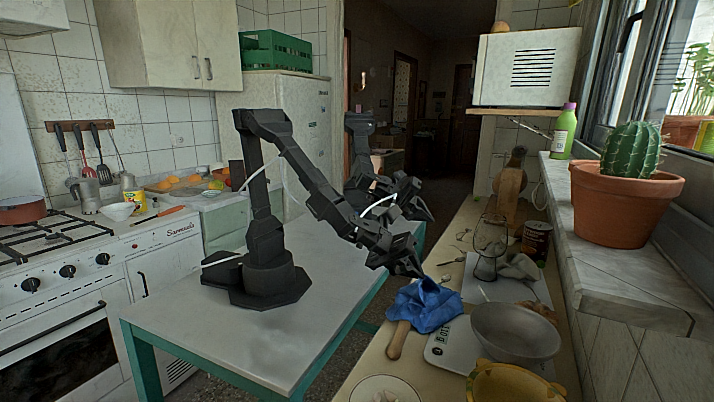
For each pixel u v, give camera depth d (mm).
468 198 1629
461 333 635
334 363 1692
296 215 2075
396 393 514
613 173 321
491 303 637
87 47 1448
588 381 518
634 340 379
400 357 596
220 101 2014
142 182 1728
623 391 386
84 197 1340
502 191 1204
